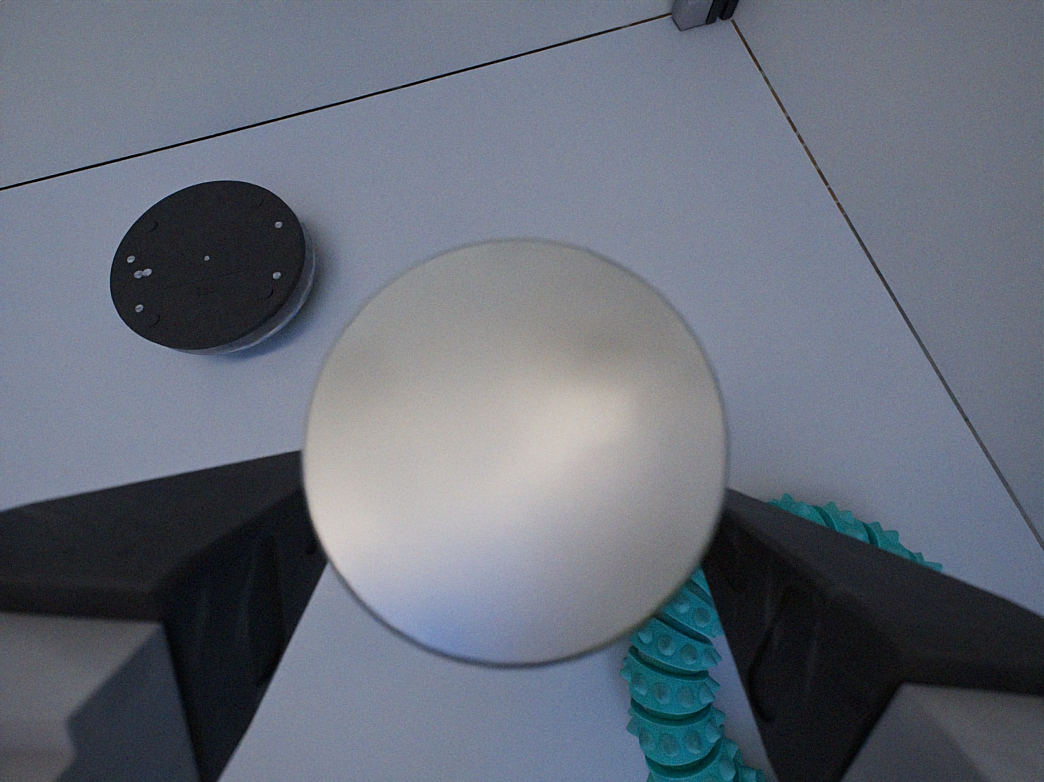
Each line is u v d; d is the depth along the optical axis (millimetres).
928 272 206
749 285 231
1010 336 181
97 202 258
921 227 203
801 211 242
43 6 192
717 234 240
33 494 214
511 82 272
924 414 210
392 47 250
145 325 202
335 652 191
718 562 77
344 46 242
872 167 217
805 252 235
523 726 182
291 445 216
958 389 209
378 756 181
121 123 246
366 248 244
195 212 220
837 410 212
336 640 192
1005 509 198
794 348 221
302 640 193
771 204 243
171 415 222
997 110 164
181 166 263
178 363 229
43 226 254
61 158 255
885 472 204
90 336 235
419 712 184
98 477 215
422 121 266
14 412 225
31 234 253
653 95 266
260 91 252
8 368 232
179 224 218
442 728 182
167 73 230
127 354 232
